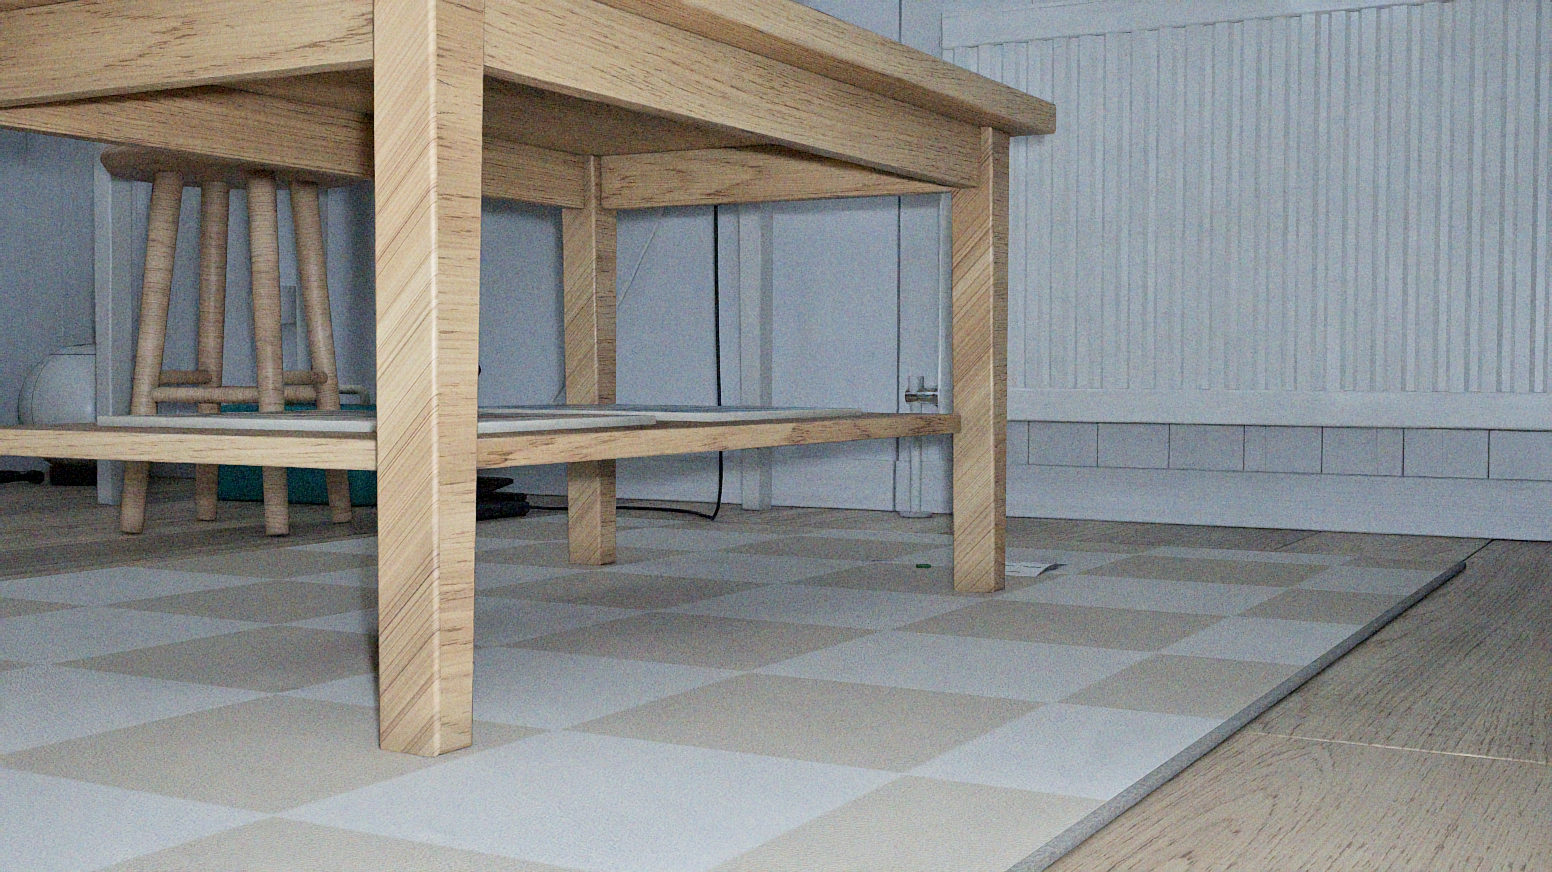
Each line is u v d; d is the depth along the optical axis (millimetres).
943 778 789
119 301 2434
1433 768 840
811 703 966
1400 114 1938
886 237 2375
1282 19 1998
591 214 1620
